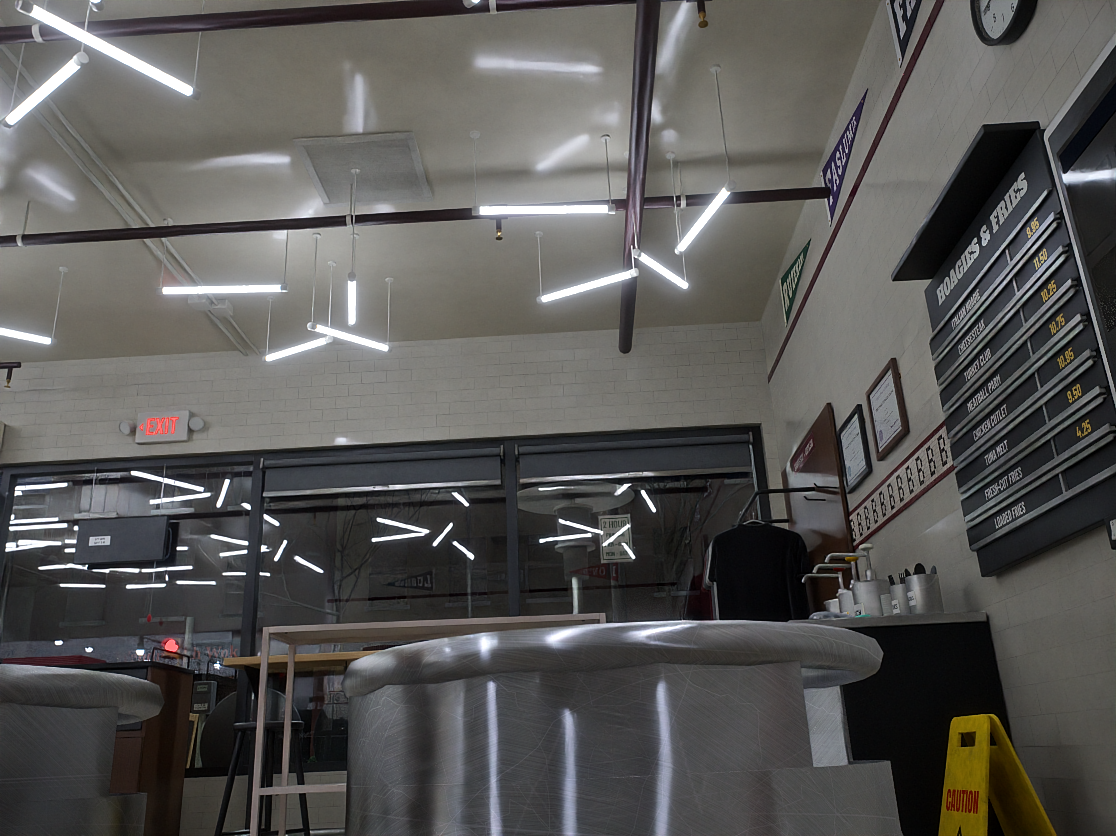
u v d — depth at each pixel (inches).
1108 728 81.68
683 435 216.74
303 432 218.23
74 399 223.47
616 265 195.06
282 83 139.27
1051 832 83.45
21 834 13.38
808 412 181.86
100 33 116.63
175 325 212.15
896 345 130.14
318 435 217.83
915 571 110.18
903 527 131.32
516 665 12.36
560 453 215.45
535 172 163.05
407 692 13.36
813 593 181.52
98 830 14.67
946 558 116.28
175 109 143.65
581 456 215.00
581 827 11.57
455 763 12.52
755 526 181.24
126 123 146.22
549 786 11.80
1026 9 87.51
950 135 108.18
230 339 216.38
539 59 136.86
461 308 210.38
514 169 161.96
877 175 134.21
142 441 217.18
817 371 173.42
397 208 171.68
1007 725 100.85
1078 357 79.54
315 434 217.94
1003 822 91.58
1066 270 81.23
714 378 218.77
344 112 146.01
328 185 163.51
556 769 11.95
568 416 216.97
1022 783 85.89
